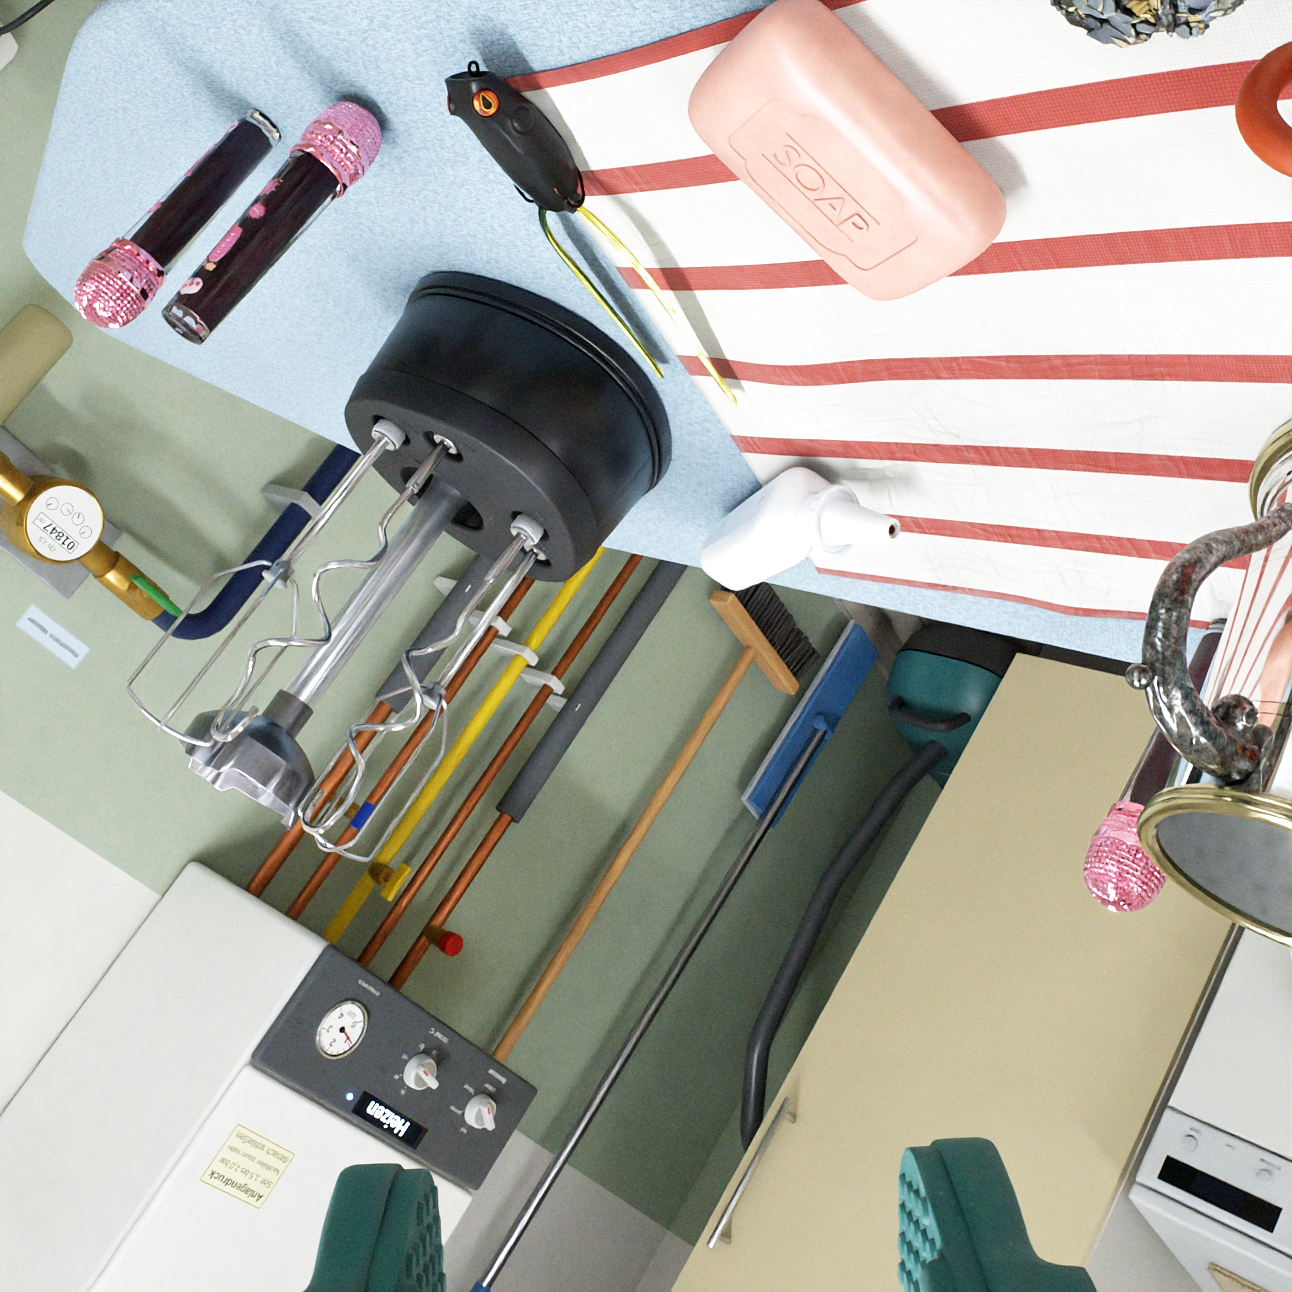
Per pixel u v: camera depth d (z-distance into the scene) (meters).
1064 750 2.223
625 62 0.457
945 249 0.403
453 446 0.621
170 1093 1.554
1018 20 0.360
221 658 1.780
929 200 0.393
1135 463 0.484
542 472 0.602
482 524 0.693
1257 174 0.359
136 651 1.697
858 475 0.593
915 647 2.585
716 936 2.611
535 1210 2.268
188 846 1.795
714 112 0.410
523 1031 2.291
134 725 1.713
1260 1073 1.742
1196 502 0.483
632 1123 2.533
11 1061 1.678
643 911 2.451
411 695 1.906
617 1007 2.447
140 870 1.753
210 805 1.807
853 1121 2.022
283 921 1.636
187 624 1.643
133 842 1.739
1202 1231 1.666
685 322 0.567
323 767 1.920
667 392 0.626
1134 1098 1.853
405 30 0.511
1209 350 0.420
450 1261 2.267
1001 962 2.059
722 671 2.487
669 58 0.443
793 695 2.647
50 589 1.610
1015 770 2.245
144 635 1.701
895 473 0.575
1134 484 0.494
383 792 1.912
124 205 0.794
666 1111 2.598
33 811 1.642
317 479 1.742
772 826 2.557
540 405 0.603
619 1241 2.569
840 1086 2.064
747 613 2.391
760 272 0.512
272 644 0.577
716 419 0.622
